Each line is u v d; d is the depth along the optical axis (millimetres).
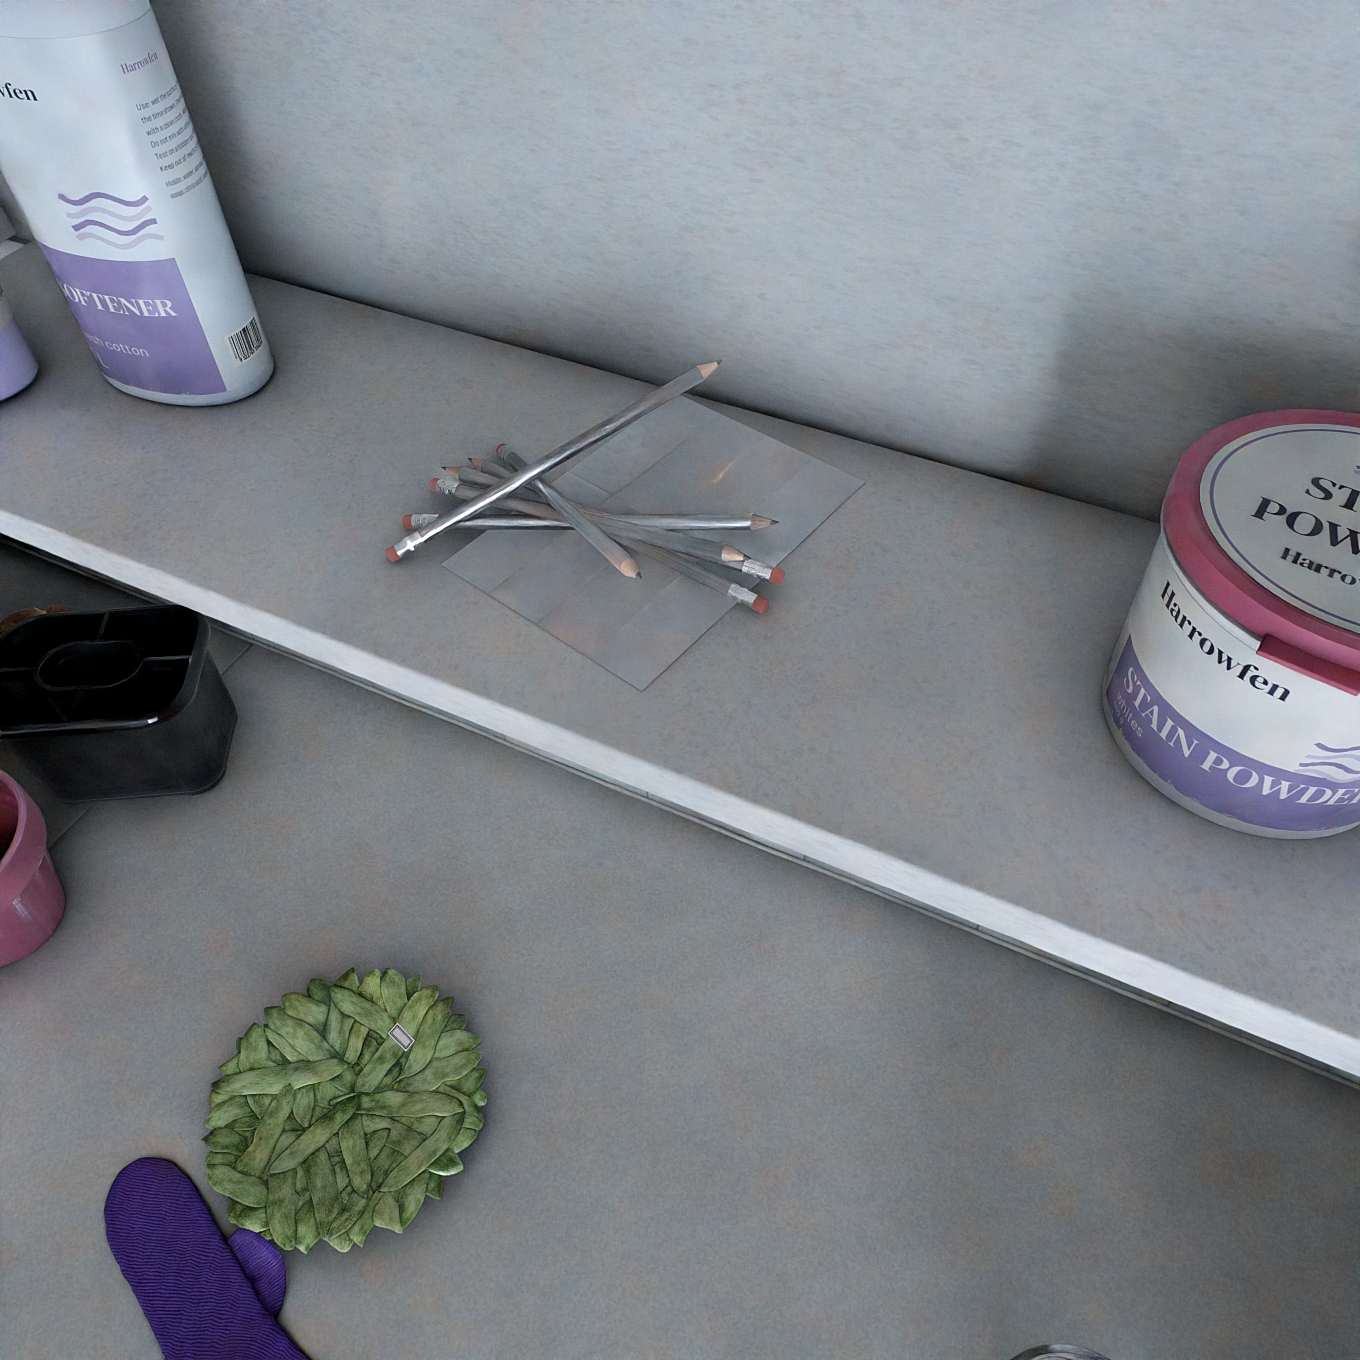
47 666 887
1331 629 319
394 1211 701
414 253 616
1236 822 397
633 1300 685
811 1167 737
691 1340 670
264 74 573
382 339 627
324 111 573
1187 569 350
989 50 411
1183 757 391
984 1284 689
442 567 499
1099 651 461
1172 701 383
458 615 479
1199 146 403
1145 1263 696
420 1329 676
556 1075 780
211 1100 750
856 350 531
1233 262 426
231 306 551
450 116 540
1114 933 374
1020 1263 697
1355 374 435
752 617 476
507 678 454
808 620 475
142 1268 696
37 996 823
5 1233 714
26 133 474
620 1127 755
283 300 656
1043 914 379
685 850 903
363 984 805
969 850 397
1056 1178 731
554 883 884
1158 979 373
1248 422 386
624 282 565
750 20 442
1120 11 384
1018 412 516
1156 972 371
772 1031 800
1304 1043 362
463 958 841
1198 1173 732
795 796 413
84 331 566
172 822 926
